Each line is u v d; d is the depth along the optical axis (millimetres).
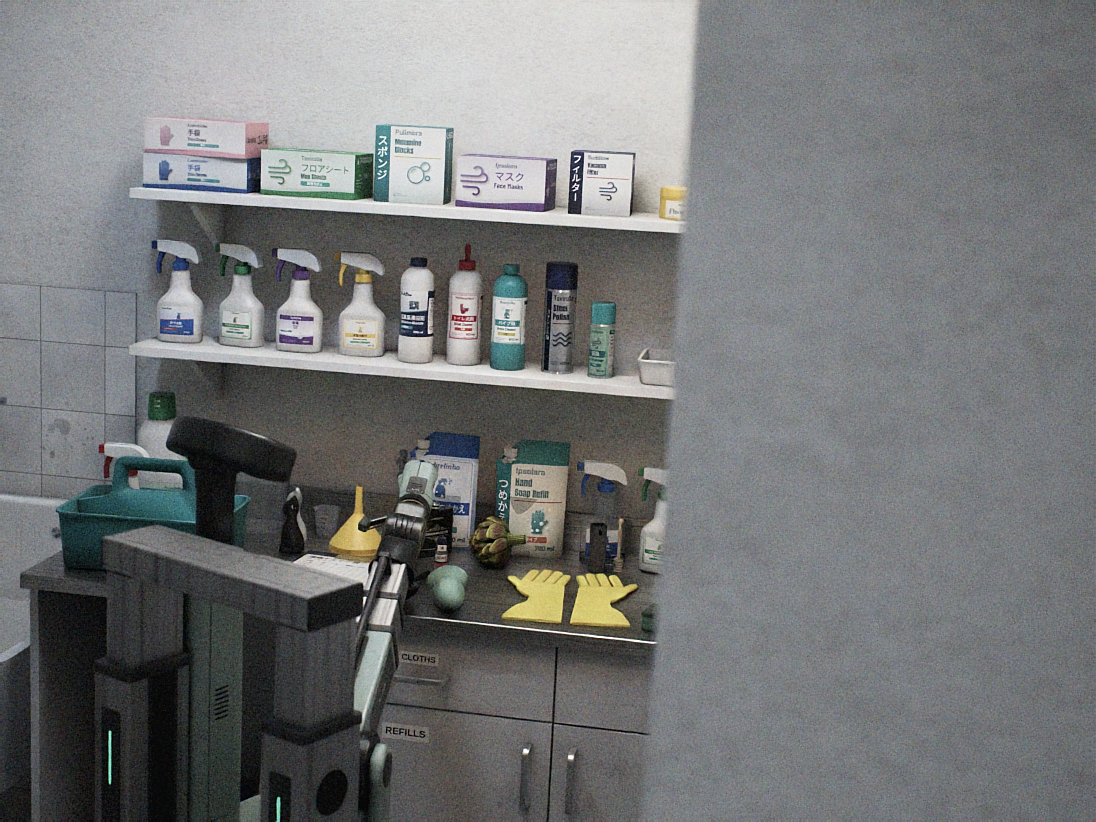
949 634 1119
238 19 3564
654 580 3416
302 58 3551
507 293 3404
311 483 3712
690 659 1157
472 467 3544
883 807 1148
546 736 3134
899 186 1075
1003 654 1114
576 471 3589
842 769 1149
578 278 3517
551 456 3513
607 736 3110
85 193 3699
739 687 1153
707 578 1144
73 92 3664
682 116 3418
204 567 2429
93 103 3659
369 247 3594
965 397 1090
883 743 1140
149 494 3363
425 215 3352
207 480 2638
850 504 1117
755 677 1150
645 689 3080
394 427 3652
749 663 1149
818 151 1081
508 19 3453
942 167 1068
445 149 3386
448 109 3509
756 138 1088
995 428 1090
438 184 3397
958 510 1103
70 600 3453
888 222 1081
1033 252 1066
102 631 3616
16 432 3821
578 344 3541
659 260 3477
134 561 2516
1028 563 1100
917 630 1122
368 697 2770
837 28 1066
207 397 3725
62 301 3744
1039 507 1093
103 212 3698
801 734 1150
